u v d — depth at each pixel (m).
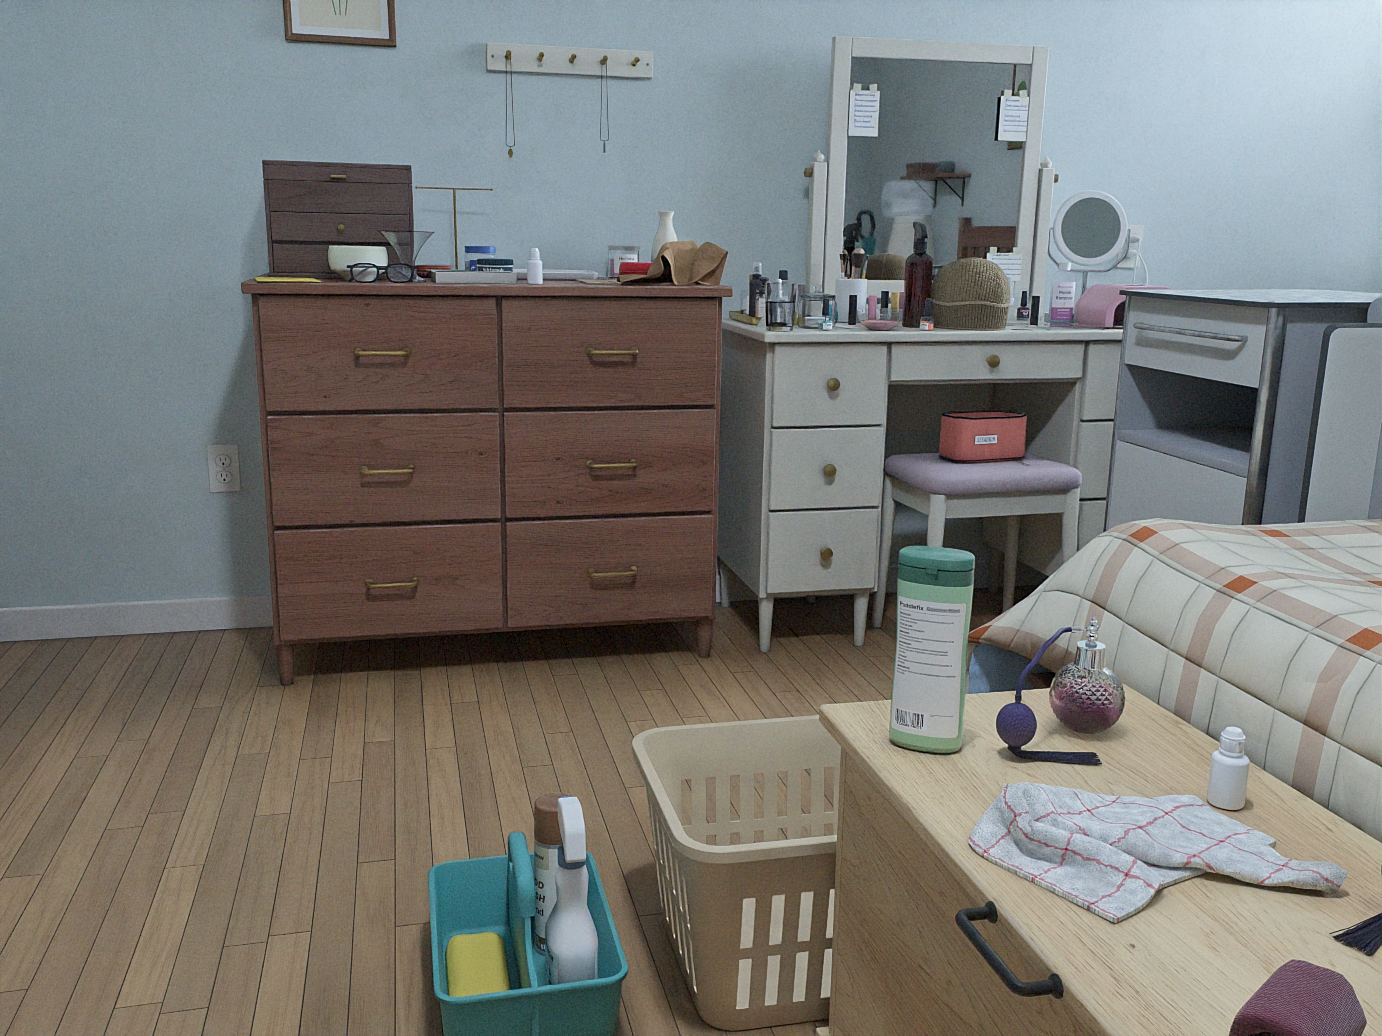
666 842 1.638
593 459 2.699
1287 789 1.200
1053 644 1.657
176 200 2.830
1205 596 1.430
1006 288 2.883
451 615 2.704
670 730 1.796
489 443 2.638
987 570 3.518
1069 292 3.090
